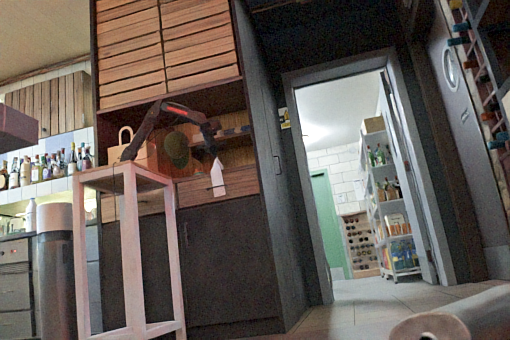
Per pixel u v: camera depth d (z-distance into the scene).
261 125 2.653
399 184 4.483
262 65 3.369
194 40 2.592
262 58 3.479
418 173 3.431
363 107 6.341
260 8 3.631
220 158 2.836
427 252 3.504
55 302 2.558
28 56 3.784
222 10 2.593
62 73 3.937
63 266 2.648
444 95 3.232
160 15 2.740
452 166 3.217
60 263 2.646
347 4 3.757
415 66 3.481
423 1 2.955
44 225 2.689
